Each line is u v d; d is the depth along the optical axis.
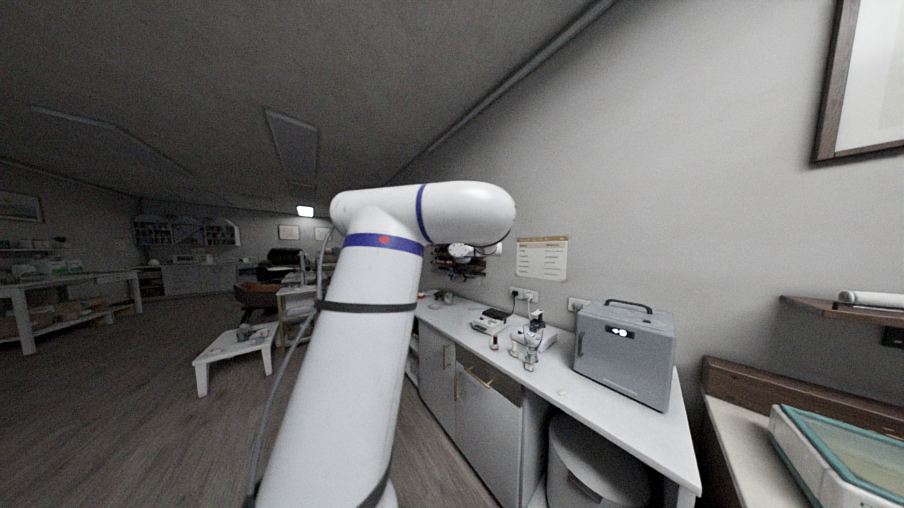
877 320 0.302
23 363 1.457
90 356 1.554
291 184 2.557
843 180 0.386
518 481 0.562
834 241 0.395
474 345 0.692
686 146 0.542
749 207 0.470
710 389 0.486
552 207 0.848
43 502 0.657
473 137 1.221
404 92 1.094
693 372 0.553
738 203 0.481
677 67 0.548
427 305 1.190
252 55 0.887
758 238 0.462
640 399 0.424
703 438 0.512
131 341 1.809
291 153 1.734
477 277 1.258
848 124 0.375
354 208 0.233
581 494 0.478
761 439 0.376
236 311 2.692
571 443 0.549
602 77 0.685
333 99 1.146
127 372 1.353
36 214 2.057
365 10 0.720
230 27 0.776
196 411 1.028
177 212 3.619
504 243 1.068
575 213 0.777
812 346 0.418
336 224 0.249
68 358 1.525
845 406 0.362
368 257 0.202
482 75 0.987
